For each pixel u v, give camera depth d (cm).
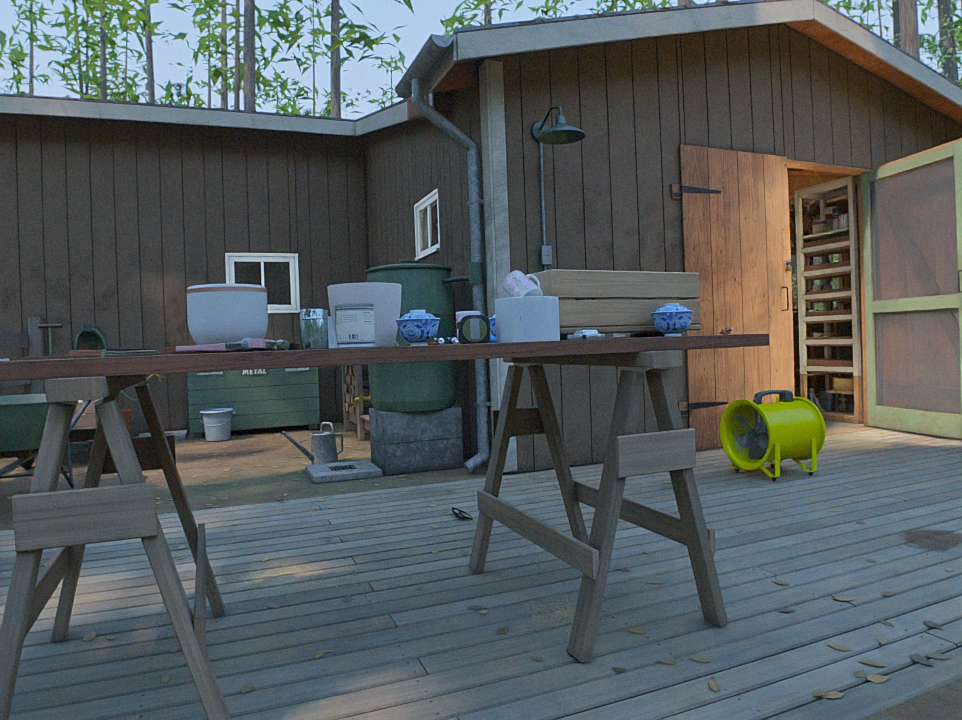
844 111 477.9
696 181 423.1
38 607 138.8
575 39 356.1
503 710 133.6
